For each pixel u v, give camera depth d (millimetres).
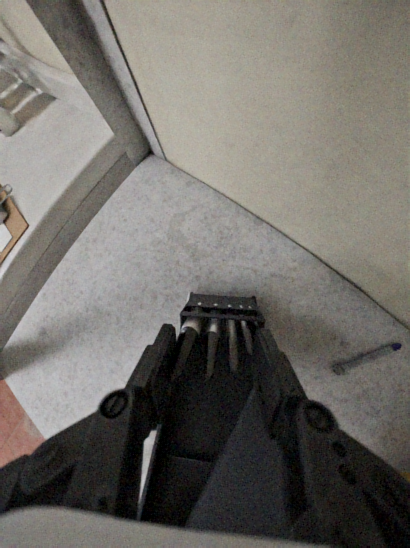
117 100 144
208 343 87
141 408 52
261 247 180
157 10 69
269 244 180
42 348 193
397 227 87
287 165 108
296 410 52
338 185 95
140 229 200
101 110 139
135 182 212
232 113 100
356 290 162
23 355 195
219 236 188
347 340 156
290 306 168
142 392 54
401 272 109
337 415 146
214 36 66
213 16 60
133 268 194
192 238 191
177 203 200
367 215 96
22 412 1056
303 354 159
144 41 86
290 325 165
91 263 202
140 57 98
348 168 82
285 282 172
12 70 221
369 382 147
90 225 210
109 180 222
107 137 182
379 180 75
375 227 98
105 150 187
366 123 60
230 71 77
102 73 119
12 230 175
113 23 87
